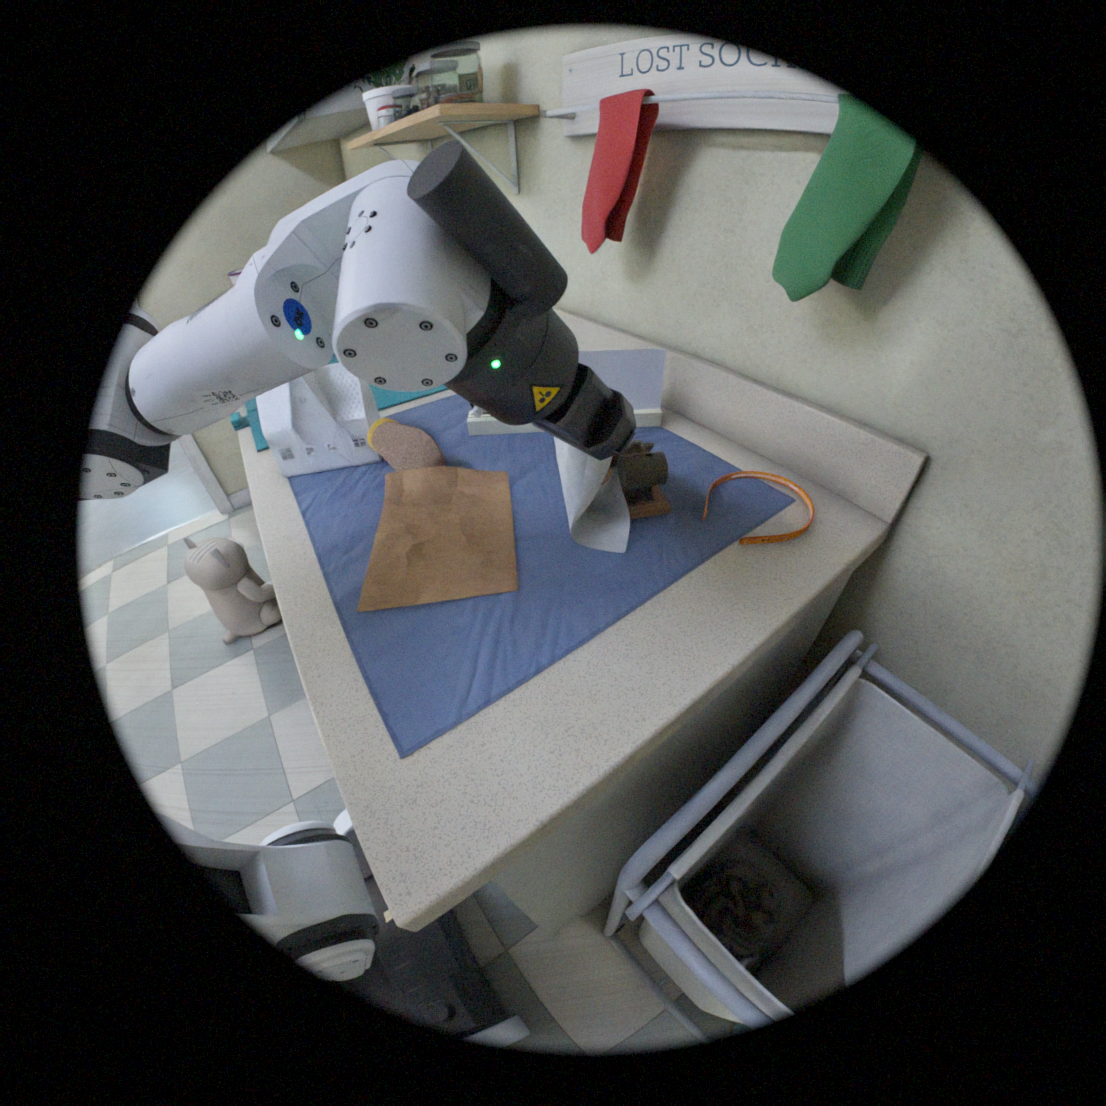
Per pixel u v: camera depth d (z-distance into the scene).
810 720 0.483
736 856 0.898
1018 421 0.381
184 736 1.189
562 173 0.720
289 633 0.405
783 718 0.448
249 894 0.426
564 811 0.301
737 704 0.569
